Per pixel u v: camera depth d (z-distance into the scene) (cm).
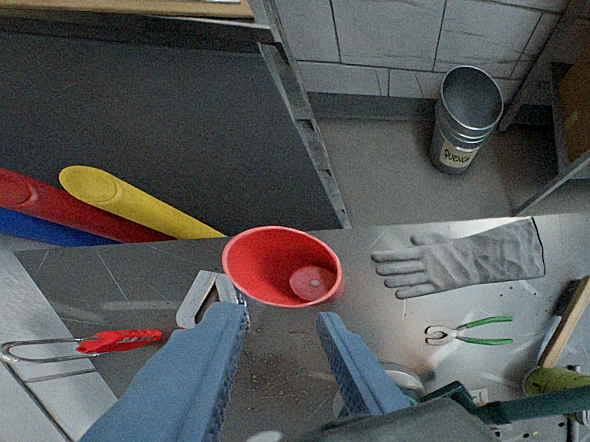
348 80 80.0
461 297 33.1
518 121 110.7
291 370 29.2
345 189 98.9
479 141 88.5
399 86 84.9
